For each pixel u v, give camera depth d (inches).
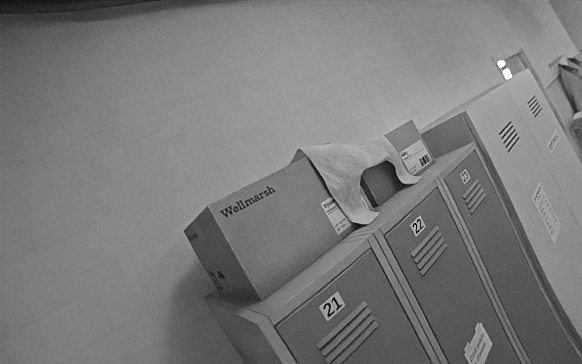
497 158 34.89
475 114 35.15
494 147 35.30
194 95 39.47
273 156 42.48
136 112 35.17
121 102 34.57
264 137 42.67
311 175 25.63
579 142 117.95
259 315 17.53
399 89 61.28
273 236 22.19
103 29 35.76
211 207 20.53
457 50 83.21
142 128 35.03
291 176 24.60
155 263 31.66
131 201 32.26
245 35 46.42
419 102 63.52
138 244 31.37
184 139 37.20
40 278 25.95
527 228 34.24
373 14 66.13
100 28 35.60
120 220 31.14
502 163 35.26
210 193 36.90
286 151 43.70
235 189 38.56
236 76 43.40
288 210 23.49
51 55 31.89
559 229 39.32
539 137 45.52
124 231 31.04
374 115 54.86
